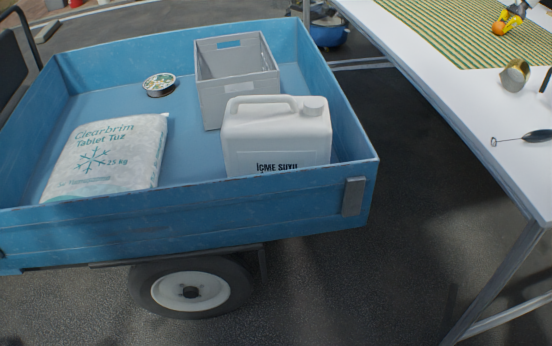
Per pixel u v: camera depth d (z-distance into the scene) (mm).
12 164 1158
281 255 1604
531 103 928
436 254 1565
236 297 1292
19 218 857
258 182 902
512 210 1716
